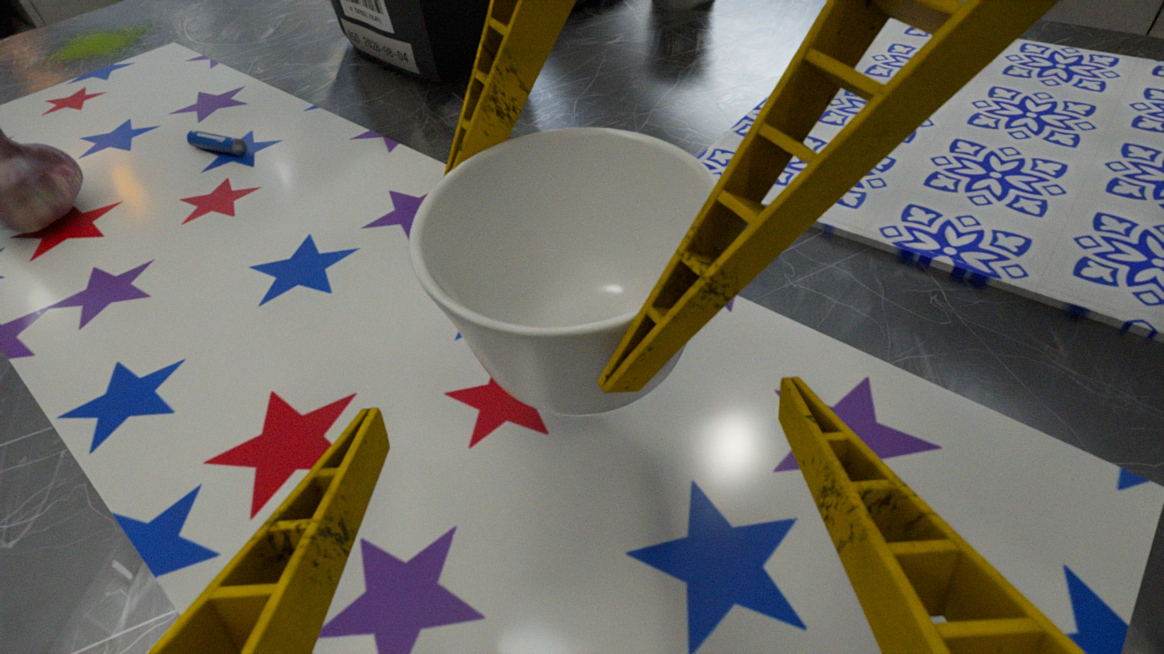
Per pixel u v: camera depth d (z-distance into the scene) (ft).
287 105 1.487
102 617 0.663
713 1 1.761
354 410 0.818
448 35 1.468
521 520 0.690
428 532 0.689
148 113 1.520
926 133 1.167
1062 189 1.016
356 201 1.169
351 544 0.413
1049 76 1.279
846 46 0.391
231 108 1.501
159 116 1.503
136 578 0.691
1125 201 0.982
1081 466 0.680
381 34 1.528
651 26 1.671
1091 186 1.016
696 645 0.586
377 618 0.628
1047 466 0.684
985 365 0.799
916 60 0.329
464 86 1.505
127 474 0.776
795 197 0.383
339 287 0.997
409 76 1.573
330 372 0.869
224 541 0.702
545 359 0.507
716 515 0.675
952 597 0.329
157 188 1.263
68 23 2.103
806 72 0.385
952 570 0.323
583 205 0.696
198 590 0.664
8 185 1.099
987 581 0.302
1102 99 1.200
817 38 0.371
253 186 1.238
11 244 1.163
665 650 0.586
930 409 0.747
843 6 0.366
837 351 0.821
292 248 1.081
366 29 1.576
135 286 1.042
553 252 0.728
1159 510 0.640
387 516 0.707
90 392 0.880
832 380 0.789
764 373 0.806
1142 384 0.760
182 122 1.469
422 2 1.386
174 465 0.780
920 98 0.355
